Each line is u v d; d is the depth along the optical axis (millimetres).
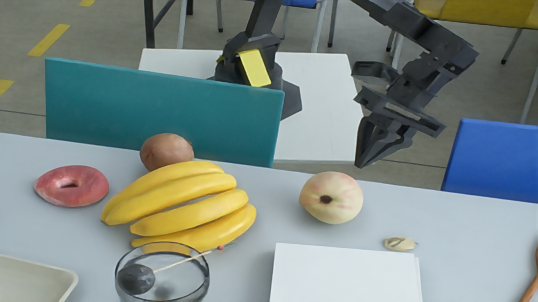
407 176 2165
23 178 1021
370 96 878
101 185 983
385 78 952
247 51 1311
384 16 928
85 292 849
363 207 1004
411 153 2266
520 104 2549
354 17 3089
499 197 1113
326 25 3009
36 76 2547
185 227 881
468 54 898
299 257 879
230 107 1126
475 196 1037
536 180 1090
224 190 937
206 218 885
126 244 920
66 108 1188
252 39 1273
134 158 1073
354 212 937
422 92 906
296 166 2179
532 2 2067
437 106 2510
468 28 3053
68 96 1176
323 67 1537
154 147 996
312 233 954
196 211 882
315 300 822
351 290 837
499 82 2675
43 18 2934
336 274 858
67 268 880
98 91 1160
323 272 859
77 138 1213
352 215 938
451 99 2555
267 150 1150
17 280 857
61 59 1150
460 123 1062
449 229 975
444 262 921
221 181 926
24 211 963
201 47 2791
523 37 3006
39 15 2955
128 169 1050
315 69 1528
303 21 3031
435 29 907
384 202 1016
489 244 953
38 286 851
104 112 1177
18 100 2411
